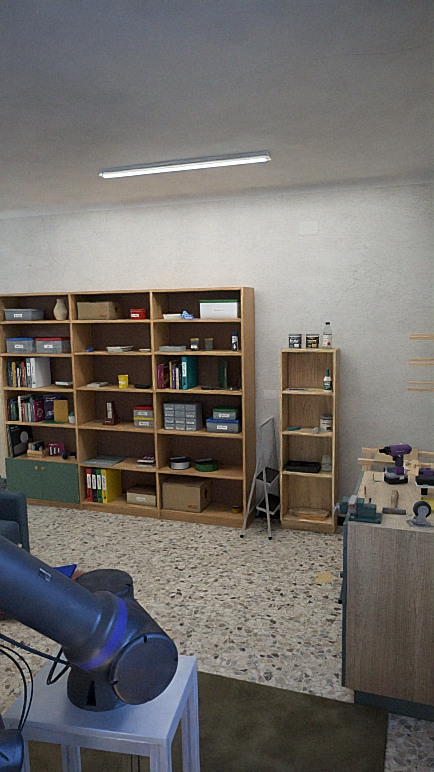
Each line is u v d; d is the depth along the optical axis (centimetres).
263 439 490.1
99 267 519.9
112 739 131.1
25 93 250.7
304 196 450.8
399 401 448.2
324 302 457.0
